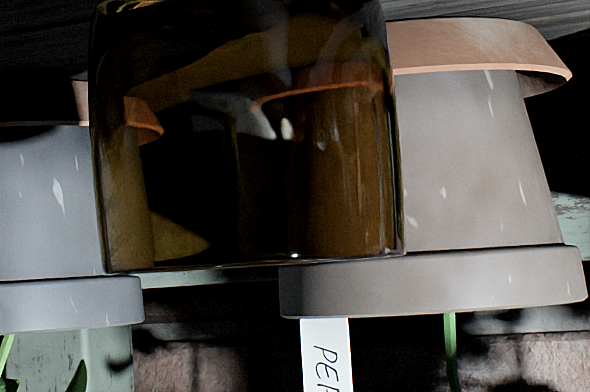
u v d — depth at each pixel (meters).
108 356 0.705
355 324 0.698
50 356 0.695
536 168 0.470
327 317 0.451
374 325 0.693
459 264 0.434
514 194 0.454
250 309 0.721
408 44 0.451
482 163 0.453
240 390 0.714
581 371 0.636
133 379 0.726
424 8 0.447
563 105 0.593
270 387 0.714
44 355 0.697
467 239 0.442
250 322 0.726
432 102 0.459
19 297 0.506
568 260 0.454
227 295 0.729
